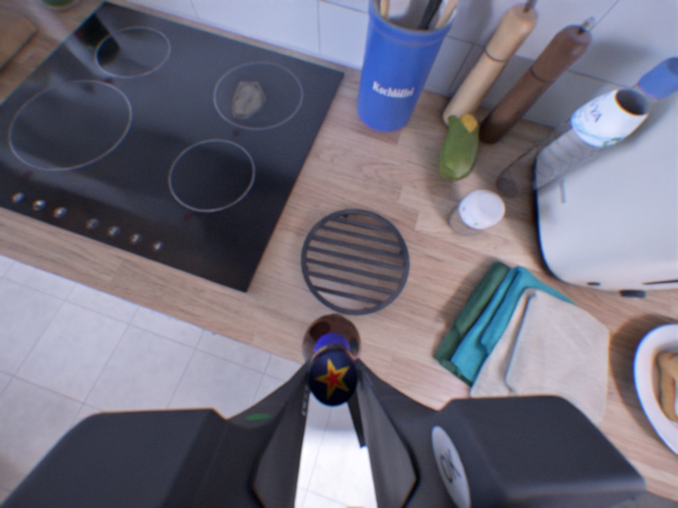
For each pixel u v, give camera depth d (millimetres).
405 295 344
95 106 406
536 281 330
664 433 292
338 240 345
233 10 446
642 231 246
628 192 261
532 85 326
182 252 340
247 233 353
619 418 311
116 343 1120
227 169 383
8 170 364
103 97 412
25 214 345
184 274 337
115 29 460
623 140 276
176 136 396
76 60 433
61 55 434
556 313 312
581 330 314
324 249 340
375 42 304
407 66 311
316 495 992
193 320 320
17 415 1021
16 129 385
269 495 55
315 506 982
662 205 232
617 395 319
